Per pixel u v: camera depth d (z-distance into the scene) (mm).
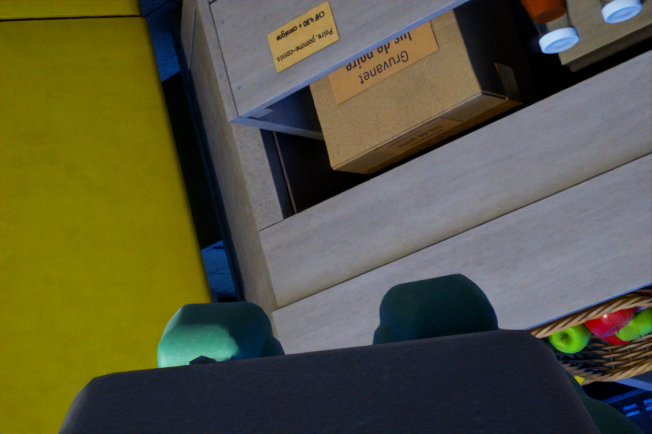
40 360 1758
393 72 1637
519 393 64
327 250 1668
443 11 1472
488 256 1507
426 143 1697
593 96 1444
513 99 1613
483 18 1639
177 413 66
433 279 173
